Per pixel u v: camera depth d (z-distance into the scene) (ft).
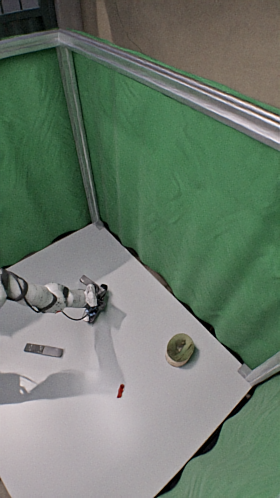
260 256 2.423
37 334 3.771
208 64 3.018
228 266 2.774
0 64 2.729
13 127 3.227
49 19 4.249
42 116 3.341
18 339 3.719
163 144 2.592
